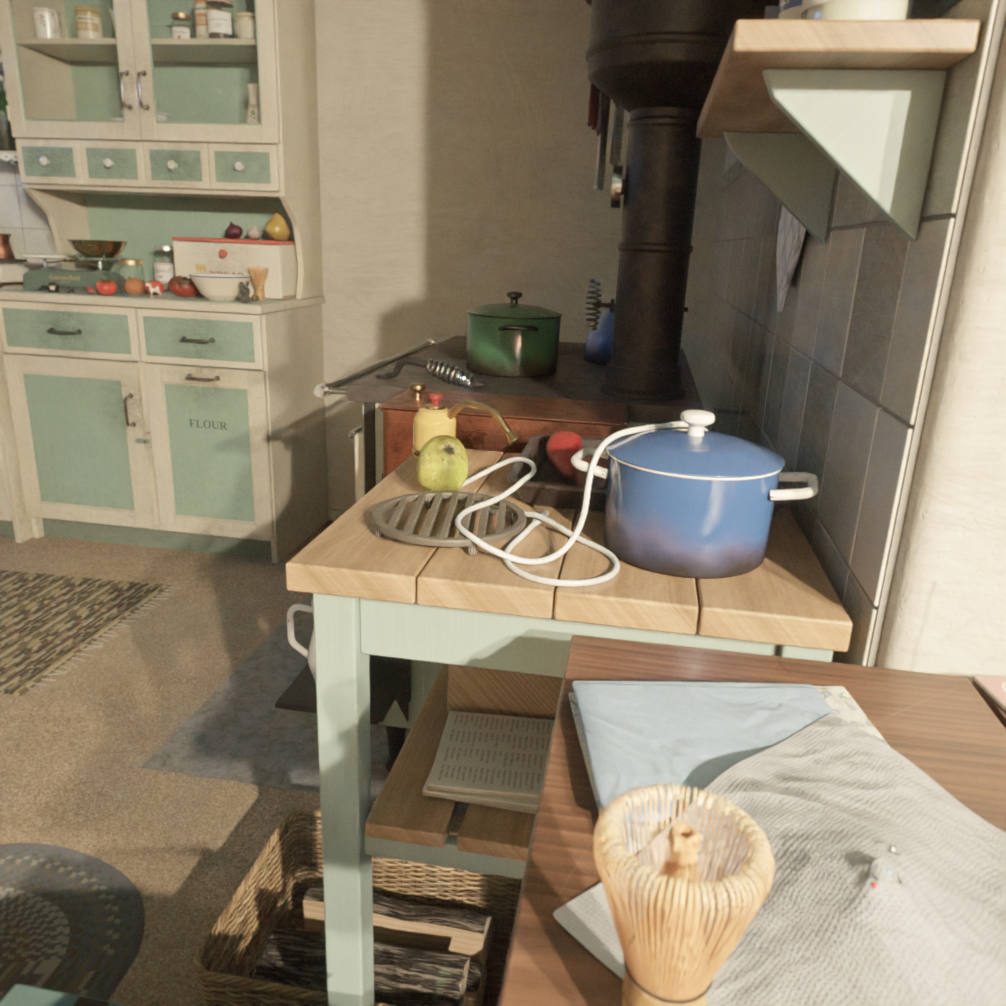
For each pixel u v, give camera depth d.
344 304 2.925
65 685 1.963
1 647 2.118
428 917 1.222
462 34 2.597
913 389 0.605
